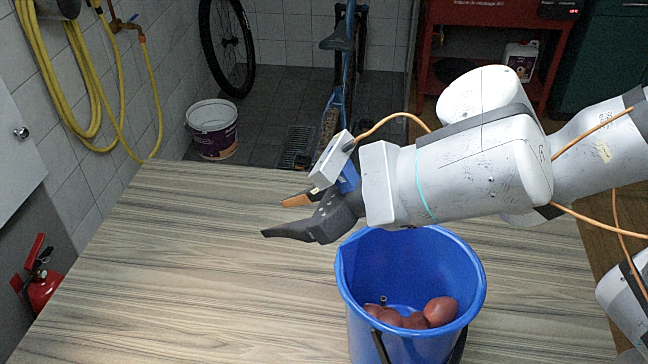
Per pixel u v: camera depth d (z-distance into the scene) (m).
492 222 1.359
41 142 1.681
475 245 1.297
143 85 2.357
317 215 0.626
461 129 0.540
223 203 1.429
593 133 0.565
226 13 3.459
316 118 3.194
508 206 0.507
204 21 2.883
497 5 2.670
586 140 0.571
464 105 0.568
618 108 0.561
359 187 0.619
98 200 2.055
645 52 2.717
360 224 1.359
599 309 1.145
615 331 2.003
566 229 1.336
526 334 1.098
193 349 1.080
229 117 2.944
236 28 3.320
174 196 1.454
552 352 1.064
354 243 0.968
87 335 1.109
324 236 0.622
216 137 2.753
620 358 0.770
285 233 0.675
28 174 1.428
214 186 1.486
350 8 2.347
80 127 1.892
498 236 1.320
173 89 2.695
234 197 1.448
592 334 1.096
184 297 1.183
